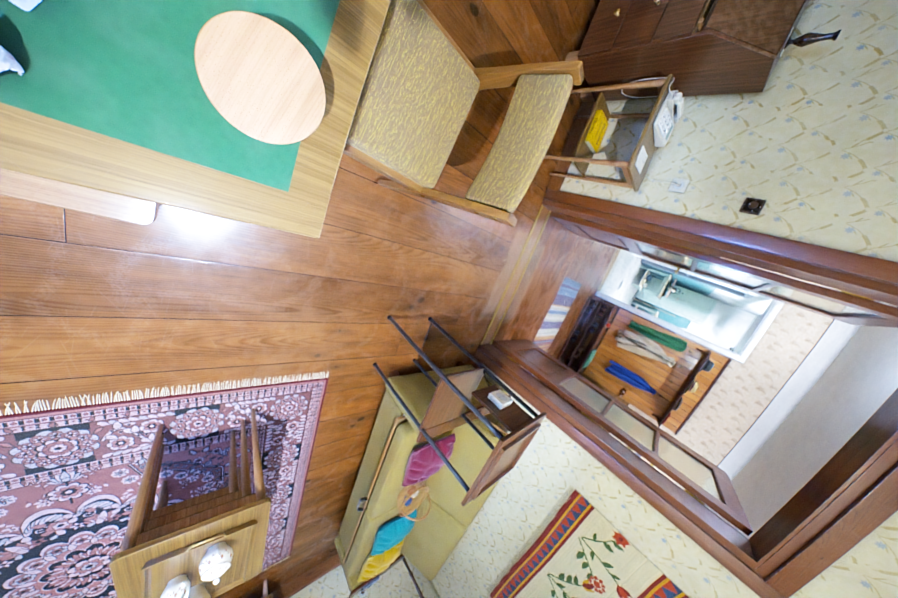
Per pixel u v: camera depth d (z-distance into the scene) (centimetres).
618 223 158.7
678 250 148.2
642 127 149.4
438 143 74.3
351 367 145.9
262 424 121.1
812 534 87.8
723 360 289.6
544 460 176.3
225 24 19.0
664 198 139.3
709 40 98.6
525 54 126.9
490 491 165.2
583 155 156.0
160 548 61.2
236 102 21.8
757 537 105.4
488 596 194.7
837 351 225.4
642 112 149.7
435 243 147.4
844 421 177.2
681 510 118.9
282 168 31.3
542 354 270.2
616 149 160.3
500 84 73.1
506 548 188.6
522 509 183.3
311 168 33.7
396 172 73.3
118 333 71.7
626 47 119.9
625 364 370.5
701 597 108.1
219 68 20.0
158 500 91.9
